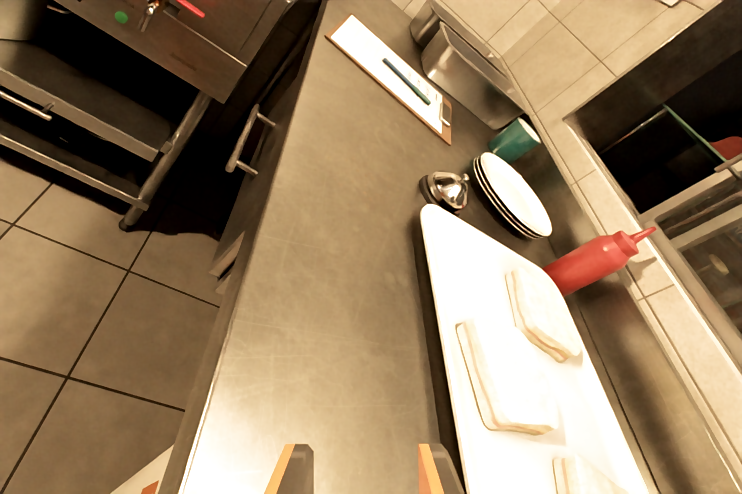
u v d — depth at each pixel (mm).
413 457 327
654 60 924
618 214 796
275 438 269
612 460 496
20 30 904
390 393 351
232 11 769
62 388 919
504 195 781
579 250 687
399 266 471
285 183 432
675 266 707
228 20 780
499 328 468
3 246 1012
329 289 380
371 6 1118
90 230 1169
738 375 554
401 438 331
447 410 381
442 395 389
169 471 245
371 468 298
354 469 290
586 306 730
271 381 290
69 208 1169
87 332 1014
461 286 523
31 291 992
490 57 1352
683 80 953
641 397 598
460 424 351
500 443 394
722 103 1553
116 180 1138
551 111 1098
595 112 1014
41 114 872
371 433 316
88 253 1128
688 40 894
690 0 917
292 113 530
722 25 871
